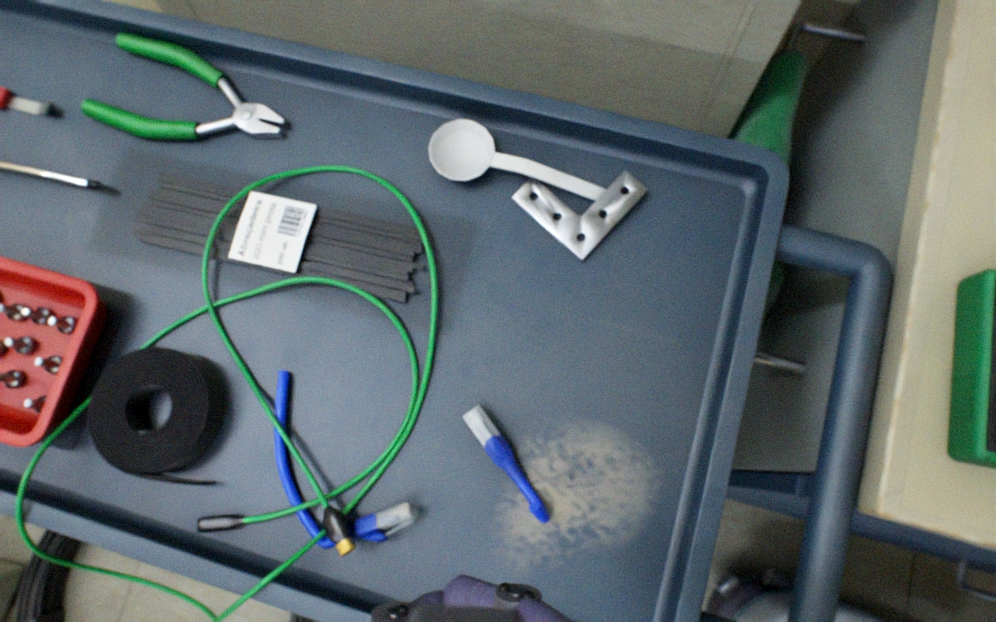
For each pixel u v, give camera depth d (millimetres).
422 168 411
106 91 437
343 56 407
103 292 406
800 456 450
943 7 398
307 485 373
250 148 421
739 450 588
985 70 371
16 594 1171
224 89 421
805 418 459
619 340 381
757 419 561
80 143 430
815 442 432
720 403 353
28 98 440
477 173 400
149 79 437
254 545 368
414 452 374
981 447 304
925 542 576
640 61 513
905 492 325
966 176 359
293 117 424
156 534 366
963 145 362
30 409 390
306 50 409
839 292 458
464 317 389
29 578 1105
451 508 366
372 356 387
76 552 1181
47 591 1124
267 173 417
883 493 326
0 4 450
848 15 614
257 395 378
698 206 395
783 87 525
